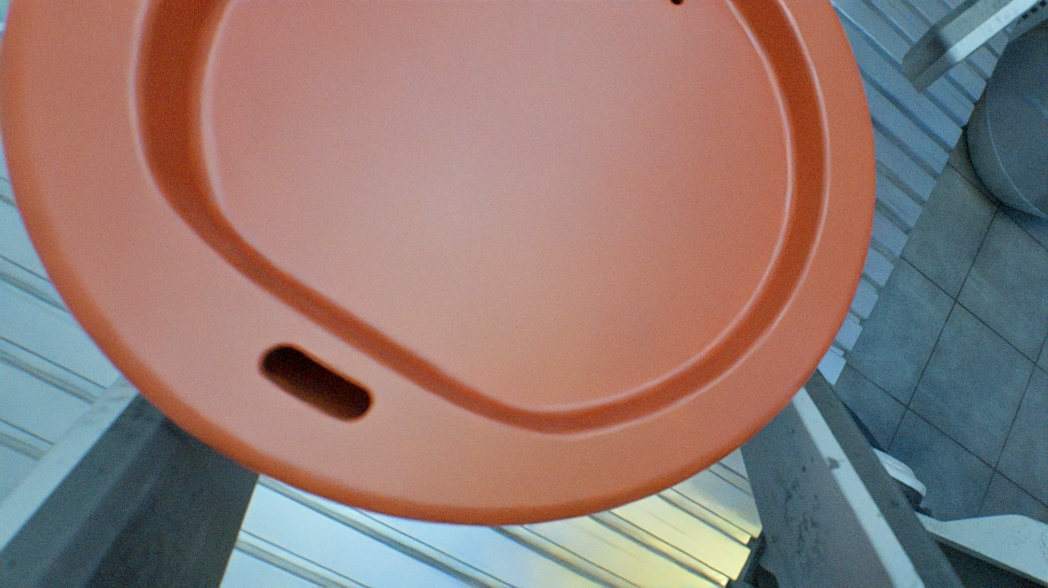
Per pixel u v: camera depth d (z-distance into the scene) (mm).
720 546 478
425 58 75
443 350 72
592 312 80
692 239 88
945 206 1531
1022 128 1675
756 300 90
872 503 71
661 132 88
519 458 67
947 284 1500
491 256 76
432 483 63
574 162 82
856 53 596
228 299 58
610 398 80
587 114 83
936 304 1479
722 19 94
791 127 97
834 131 91
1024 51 1565
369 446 61
